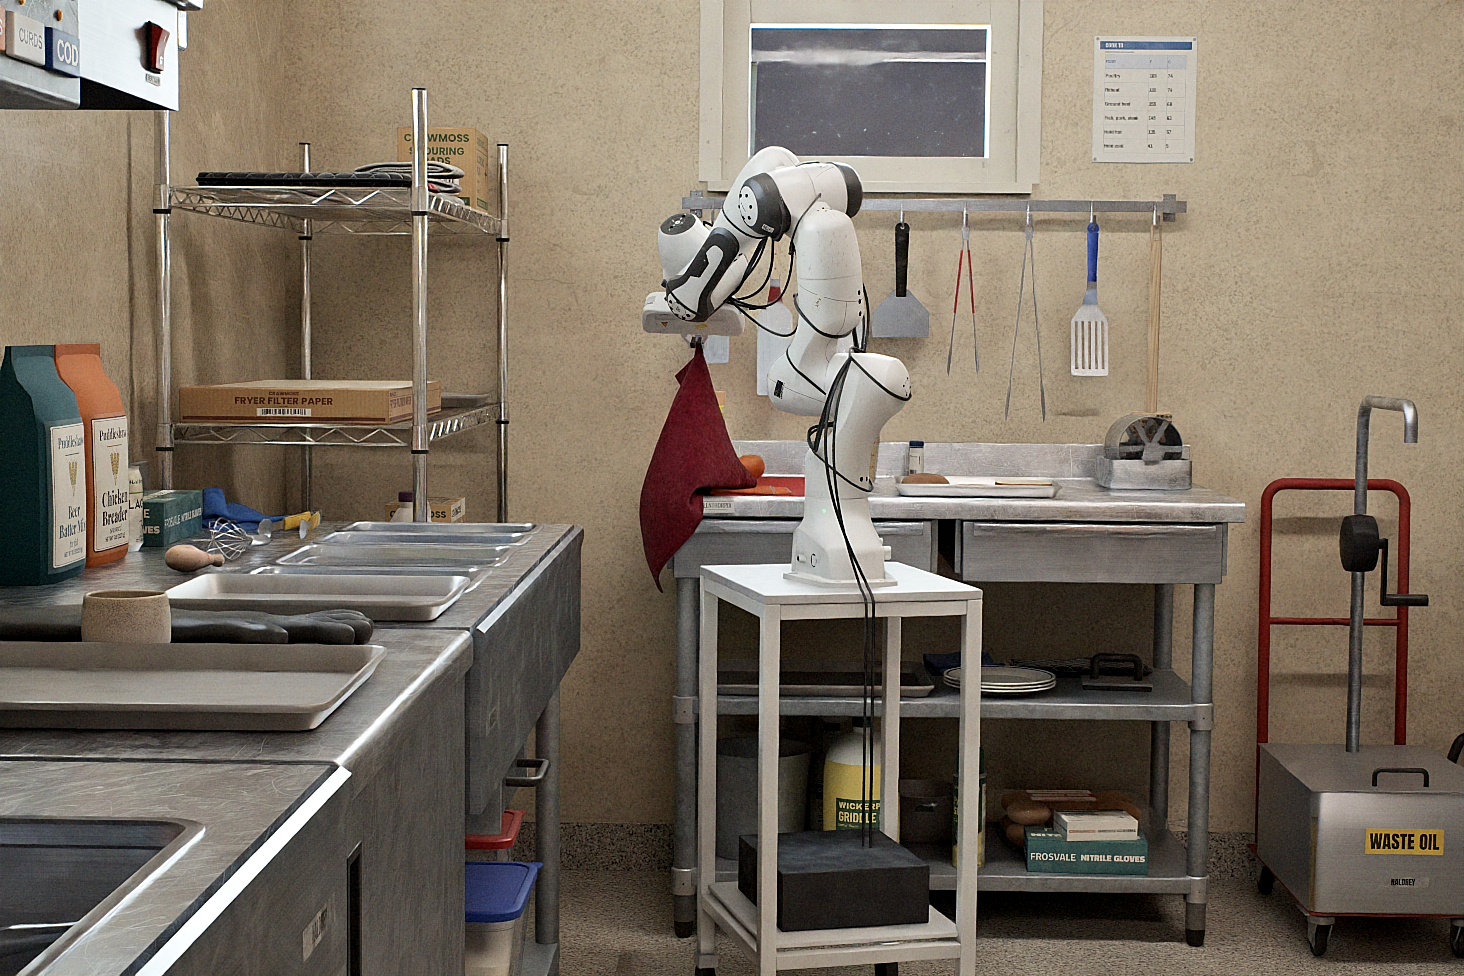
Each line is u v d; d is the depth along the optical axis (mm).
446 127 4768
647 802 4876
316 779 1580
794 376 3683
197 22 4055
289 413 3681
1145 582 4240
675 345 4793
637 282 4784
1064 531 4210
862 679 4556
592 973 4112
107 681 1993
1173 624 4813
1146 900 4673
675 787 4334
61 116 3289
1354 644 4524
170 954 1153
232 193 3791
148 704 1744
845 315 3627
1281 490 4784
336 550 3209
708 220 4769
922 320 4714
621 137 4760
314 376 4819
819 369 3670
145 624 2082
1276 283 4748
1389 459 4772
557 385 4807
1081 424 4783
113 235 3554
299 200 4004
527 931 4392
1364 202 4729
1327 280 4744
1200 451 4781
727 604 4836
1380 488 4699
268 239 4643
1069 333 4768
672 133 4756
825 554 3619
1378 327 4750
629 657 4851
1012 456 4767
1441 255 4734
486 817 2668
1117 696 4379
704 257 3890
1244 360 4763
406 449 4827
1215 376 4767
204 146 4114
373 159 4778
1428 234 4731
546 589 3070
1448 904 4181
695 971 3972
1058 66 4723
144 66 1472
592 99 4755
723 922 3768
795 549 3722
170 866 1324
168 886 1277
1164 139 4725
